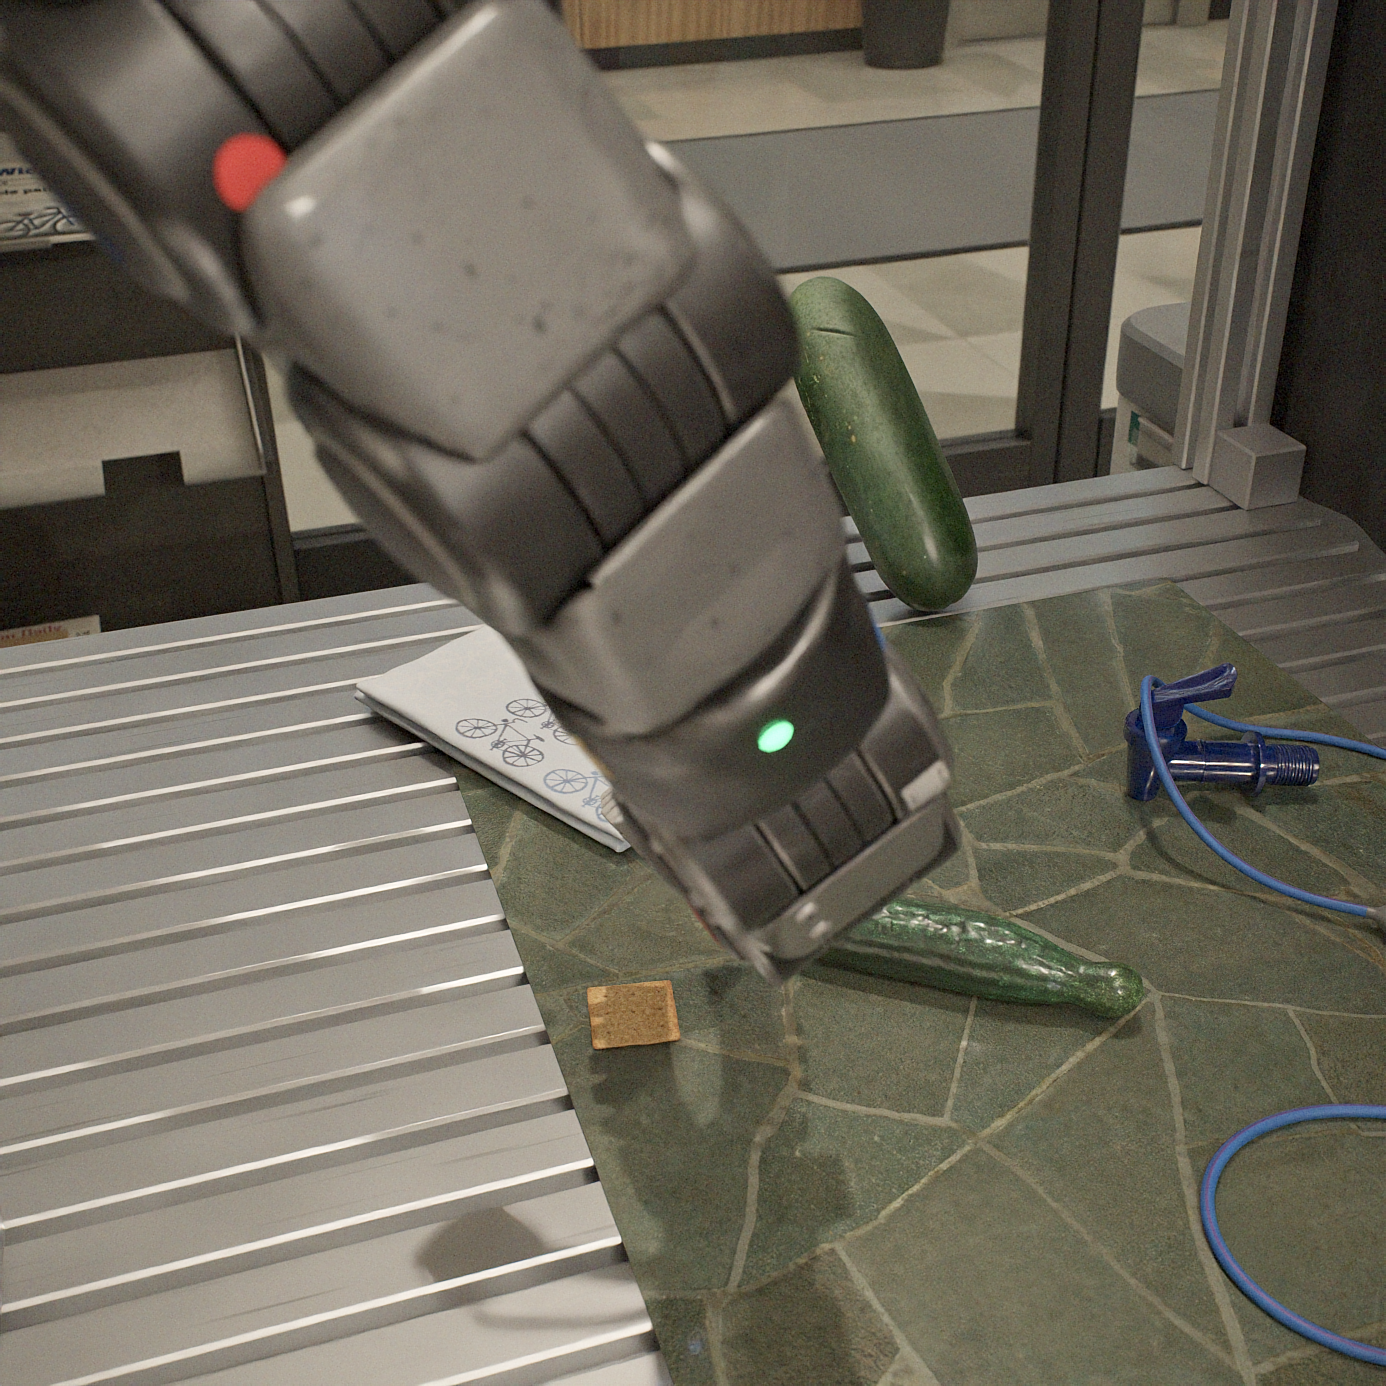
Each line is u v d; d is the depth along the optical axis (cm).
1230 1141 57.1
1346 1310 51.8
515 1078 61.2
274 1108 60.2
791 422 24.3
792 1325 51.7
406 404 21.0
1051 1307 52.1
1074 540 97.9
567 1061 61.7
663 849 30.9
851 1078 60.7
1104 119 276.5
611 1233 55.0
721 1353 50.9
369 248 20.3
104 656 88.8
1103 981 61.8
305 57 19.7
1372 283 93.8
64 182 20.2
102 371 239.7
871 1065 61.2
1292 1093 59.6
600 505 22.6
